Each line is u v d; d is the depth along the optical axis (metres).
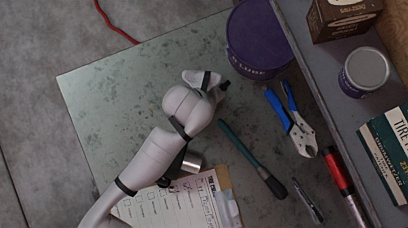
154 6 2.688
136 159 1.288
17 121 2.587
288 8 1.300
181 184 1.621
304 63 1.262
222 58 1.696
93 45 2.653
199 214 1.605
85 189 2.525
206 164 1.636
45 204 2.514
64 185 2.530
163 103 1.286
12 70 2.633
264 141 1.647
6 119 2.589
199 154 1.642
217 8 2.683
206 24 1.717
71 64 2.636
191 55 1.699
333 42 1.284
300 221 1.603
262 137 1.650
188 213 1.606
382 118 1.137
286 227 1.600
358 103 1.256
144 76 1.688
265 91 1.655
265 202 1.614
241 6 1.580
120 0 2.695
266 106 1.667
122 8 2.687
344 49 1.280
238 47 1.557
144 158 1.278
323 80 1.267
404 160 1.121
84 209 2.509
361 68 1.185
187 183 1.622
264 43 1.559
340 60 1.276
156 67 1.693
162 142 1.272
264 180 1.605
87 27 2.670
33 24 2.675
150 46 1.705
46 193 2.523
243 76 1.678
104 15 2.666
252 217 1.606
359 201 1.612
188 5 2.687
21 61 2.641
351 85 1.200
